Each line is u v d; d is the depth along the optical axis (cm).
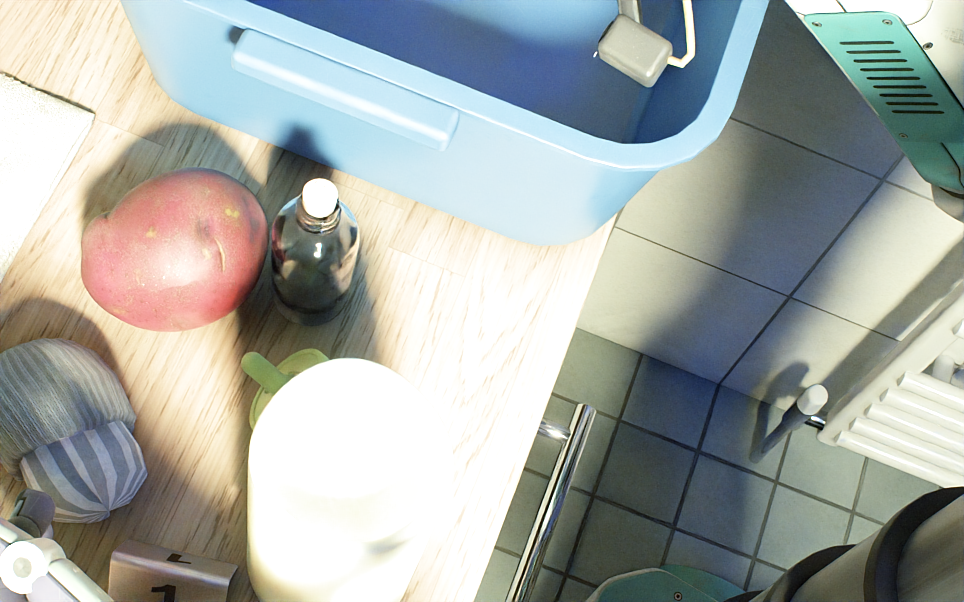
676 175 139.6
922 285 140.7
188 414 67.9
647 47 55.7
